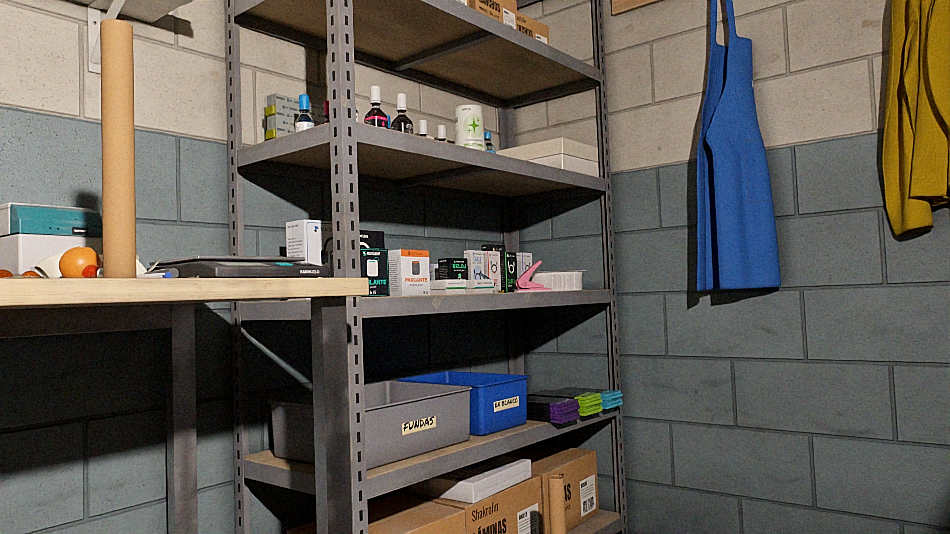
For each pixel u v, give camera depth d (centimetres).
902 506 171.8
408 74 210.9
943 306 167.0
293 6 164.2
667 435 211.4
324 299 111.2
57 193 133.0
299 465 147.7
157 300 86.4
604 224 223.6
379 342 196.1
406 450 149.6
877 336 175.8
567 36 236.3
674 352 210.3
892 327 173.7
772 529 191.4
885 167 171.3
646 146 217.1
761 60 195.0
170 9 142.9
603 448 225.3
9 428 124.8
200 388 153.3
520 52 201.2
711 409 202.8
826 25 184.4
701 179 191.8
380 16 171.9
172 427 141.3
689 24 208.7
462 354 224.2
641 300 217.5
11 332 119.7
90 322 129.8
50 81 133.2
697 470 205.3
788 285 189.6
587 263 230.1
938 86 155.8
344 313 114.2
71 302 78.6
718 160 190.0
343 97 135.9
